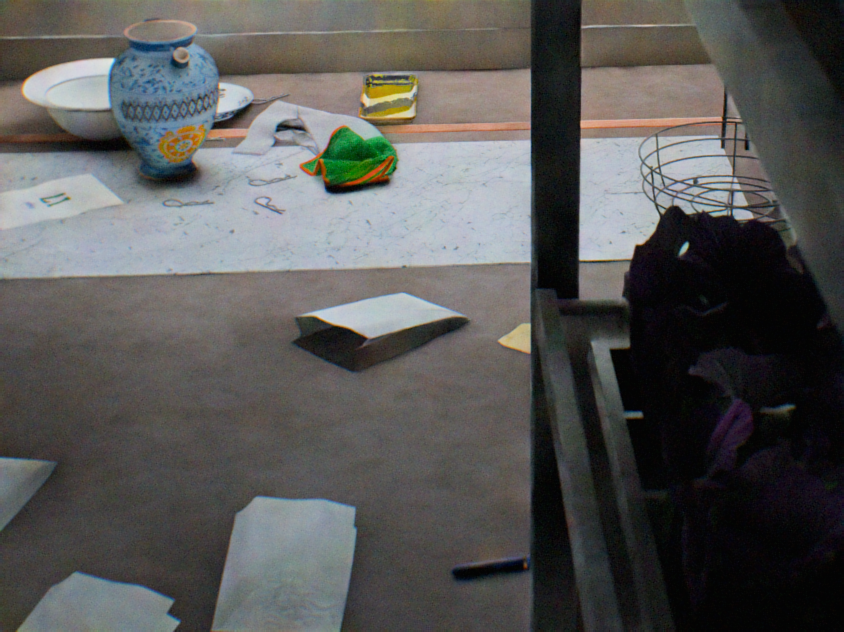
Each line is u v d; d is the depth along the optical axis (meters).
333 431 2.562
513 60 3.801
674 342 1.095
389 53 3.774
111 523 2.362
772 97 0.536
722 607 1.022
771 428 1.046
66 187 3.240
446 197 3.245
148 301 2.896
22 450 2.512
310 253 3.044
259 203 3.206
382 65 3.780
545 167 1.400
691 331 1.149
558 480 1.477
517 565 2.277
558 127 1.392
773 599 0.957
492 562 2.273
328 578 2.227
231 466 2.481
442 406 2.624
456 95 3.683
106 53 3.722
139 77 3.206
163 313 2.862
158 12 3.707
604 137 3.500
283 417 2.593
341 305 2.891
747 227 1.194
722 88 3.733
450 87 3.722
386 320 2.761
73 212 3.169
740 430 1.017
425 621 2.189
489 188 3.281
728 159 3.414
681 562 1.105
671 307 1.095
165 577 2.261
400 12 3.751
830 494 1.020
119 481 2.447
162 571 2.272
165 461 2.491
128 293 2.919
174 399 2.634
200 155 3.397
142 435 2.548
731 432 1.022
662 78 3.779
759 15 0.582
